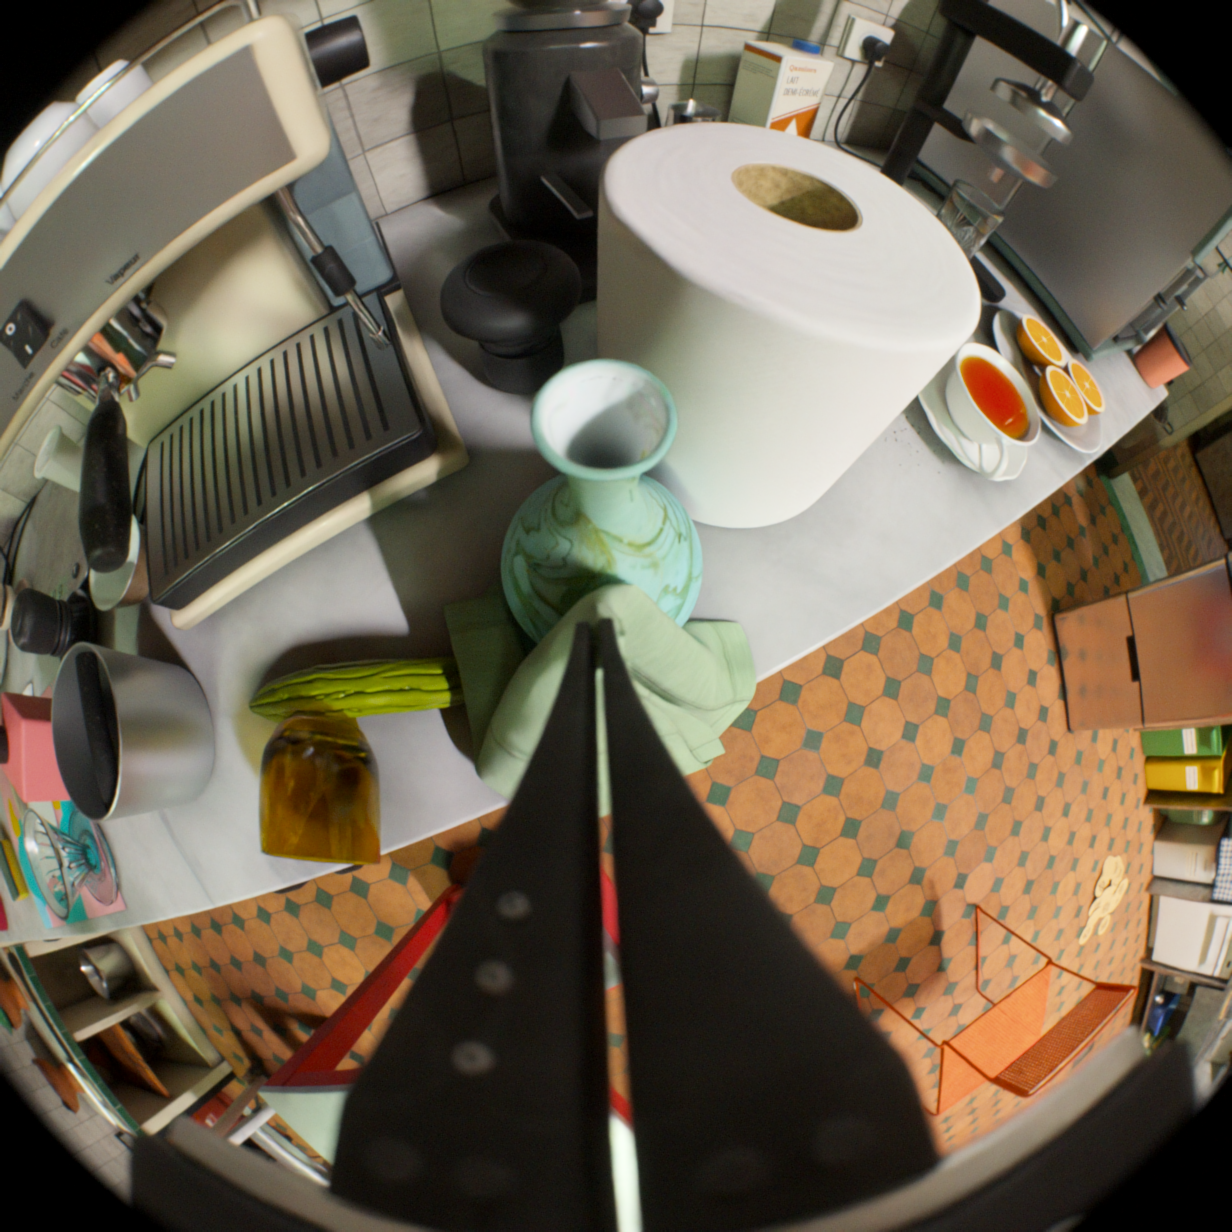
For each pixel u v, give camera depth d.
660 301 0.168
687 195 0.155
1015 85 0.114
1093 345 0.362
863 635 1.248
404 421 0.275
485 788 0.301
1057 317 0.397
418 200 0.407
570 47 0.168
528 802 0.062
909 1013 1.024
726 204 0.154
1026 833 1.142
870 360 0.152
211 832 0.282
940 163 0.395
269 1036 0.930
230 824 0.285
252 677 0.308
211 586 0.278
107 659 0.202
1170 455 1.534
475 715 0.291
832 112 0.410
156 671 0.254
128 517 0.144
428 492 0.337
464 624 0.285
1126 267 0.233
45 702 0.222
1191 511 1.469
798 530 0.340
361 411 0.275
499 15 0.141
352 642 0.316
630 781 0.064
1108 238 0.231
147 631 0.309
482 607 0.291
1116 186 0.156
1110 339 0.385
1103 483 1.415
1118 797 1.157
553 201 0.322
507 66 0.185
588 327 0.368
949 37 0.121
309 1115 0.236
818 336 0.146
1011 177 0.306
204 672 0.306
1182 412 0.844
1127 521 1.390
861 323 0.144
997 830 1.146
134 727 0.205
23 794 0.154
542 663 0.168
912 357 0.149
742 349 0.166
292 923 1.042
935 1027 1.004
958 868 1.125
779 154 0.168
